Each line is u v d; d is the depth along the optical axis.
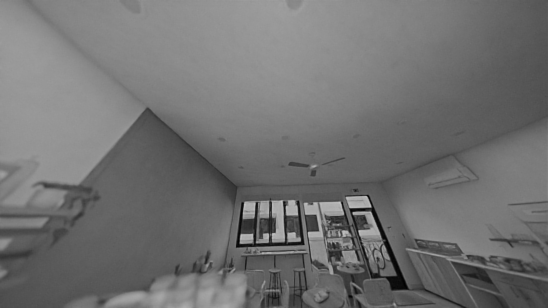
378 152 2.769
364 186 4.931
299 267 3.295
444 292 2.875
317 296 1.771
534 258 1.953
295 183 4.754
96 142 1.101
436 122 1.956
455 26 0.977
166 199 1.777
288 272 3.552
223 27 0.941
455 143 2.533
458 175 2.744
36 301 0.811
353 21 0.935
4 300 0.717
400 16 0.919
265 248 3.856
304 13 0.891
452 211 2.999
